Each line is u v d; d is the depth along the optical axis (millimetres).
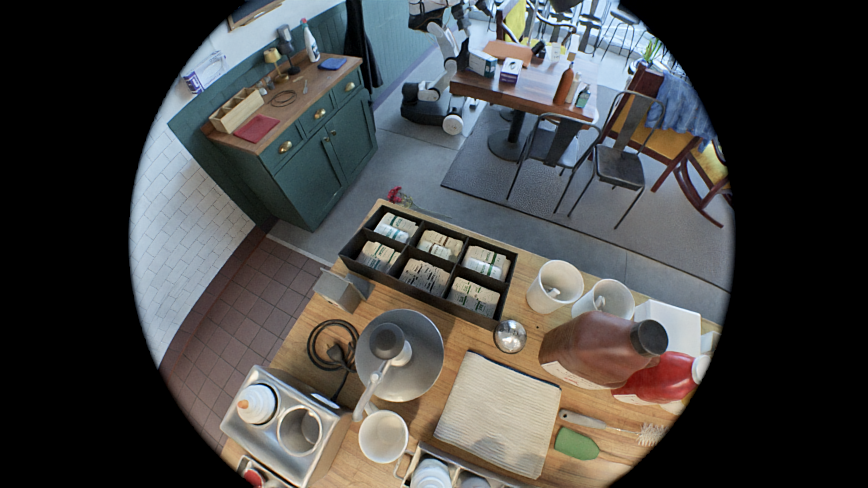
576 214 2100
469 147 2504
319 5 1652
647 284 1796
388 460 436
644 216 2086
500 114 2735
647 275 1832
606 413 543
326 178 1896
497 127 2653
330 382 592
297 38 1628
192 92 1143
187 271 1499
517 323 618
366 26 2189
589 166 2374
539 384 573
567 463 496
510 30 2154
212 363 1558
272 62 1441
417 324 493
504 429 528
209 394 1456
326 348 631
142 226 1136
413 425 547
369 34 2272
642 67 1562
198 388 1468
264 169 1396
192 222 1442
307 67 1671
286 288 1829
